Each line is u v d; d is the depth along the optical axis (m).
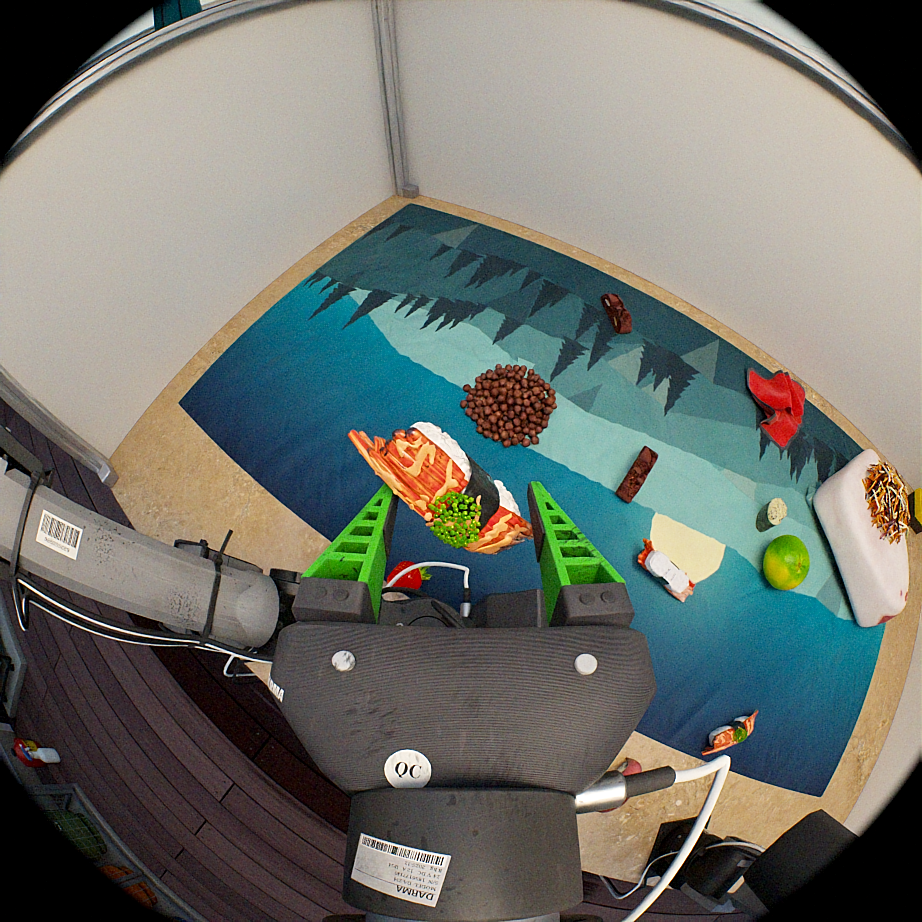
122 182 0.312
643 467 0.494
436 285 0.675
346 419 0.560
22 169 0.134
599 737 0.072
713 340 0.628
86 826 0.503
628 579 0.460
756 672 0.391
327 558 0.127
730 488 0.507
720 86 0.292
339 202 0.718
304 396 0.579
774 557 0.414
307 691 0.081
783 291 0.503
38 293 0.282
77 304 0.359
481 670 0.088
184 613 0.193
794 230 0.404
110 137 0.240
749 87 0.260
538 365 0.596
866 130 0.158
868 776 0.240
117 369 0.487
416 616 0.247
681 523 0.488
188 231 0.474
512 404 0.552
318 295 0.676
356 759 0.067
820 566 0.445
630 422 0.553
